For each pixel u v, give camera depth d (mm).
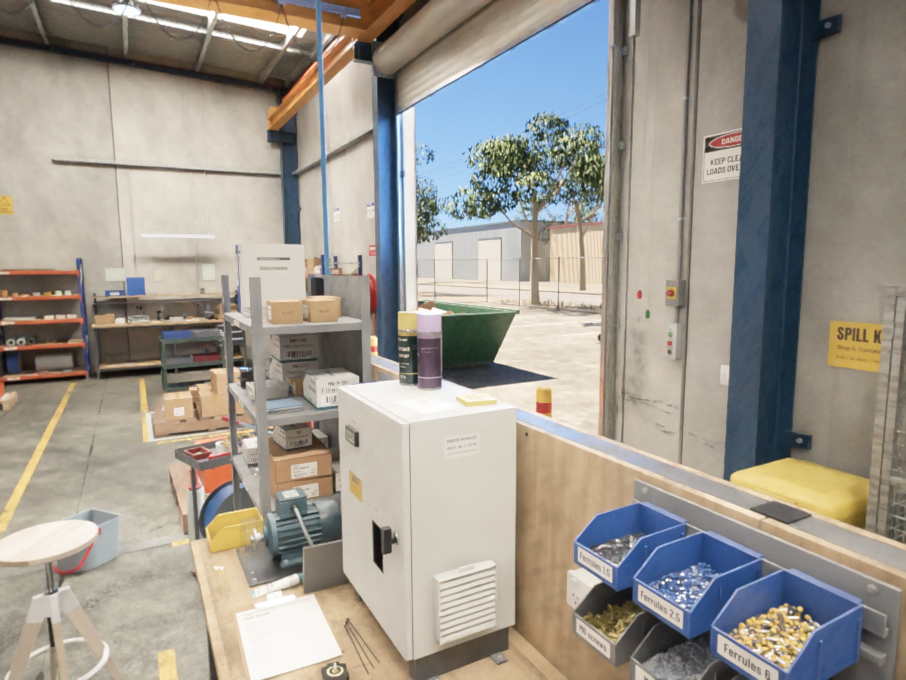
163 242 10600
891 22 2545
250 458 2721
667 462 1153
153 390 8839
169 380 9612
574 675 1319
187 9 8350
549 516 1363
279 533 1823
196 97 10604
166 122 10420
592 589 1039
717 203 3353
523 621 1489
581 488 1256
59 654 2261
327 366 2870
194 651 2829
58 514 4413
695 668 894
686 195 3535
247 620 1561
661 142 3673
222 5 5724
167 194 10549
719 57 3282
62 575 3537
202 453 3136
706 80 3364
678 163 3571
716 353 3424
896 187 2569
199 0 5613
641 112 3799
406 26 5975
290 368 2692
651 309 3833
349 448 1552
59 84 9632
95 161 9896
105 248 10184
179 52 10019
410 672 1350
